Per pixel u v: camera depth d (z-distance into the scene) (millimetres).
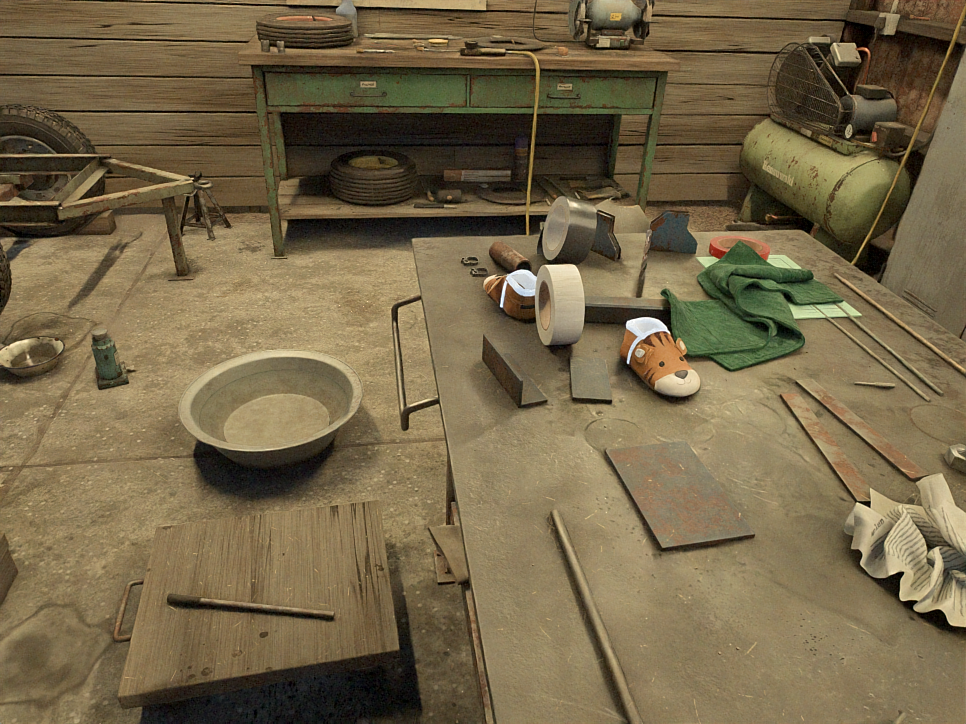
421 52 2879
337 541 1564
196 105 3308
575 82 2960
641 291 1105
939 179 2488
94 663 1424
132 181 3443
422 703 1378
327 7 3245
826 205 3013
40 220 2492
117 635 1356
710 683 555
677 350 926
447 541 1399
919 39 3293
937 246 2510
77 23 3065
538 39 3300
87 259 3073
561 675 556
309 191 3346
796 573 655
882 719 535
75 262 3042
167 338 2527
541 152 3675
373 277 3029
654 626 599
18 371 2247
